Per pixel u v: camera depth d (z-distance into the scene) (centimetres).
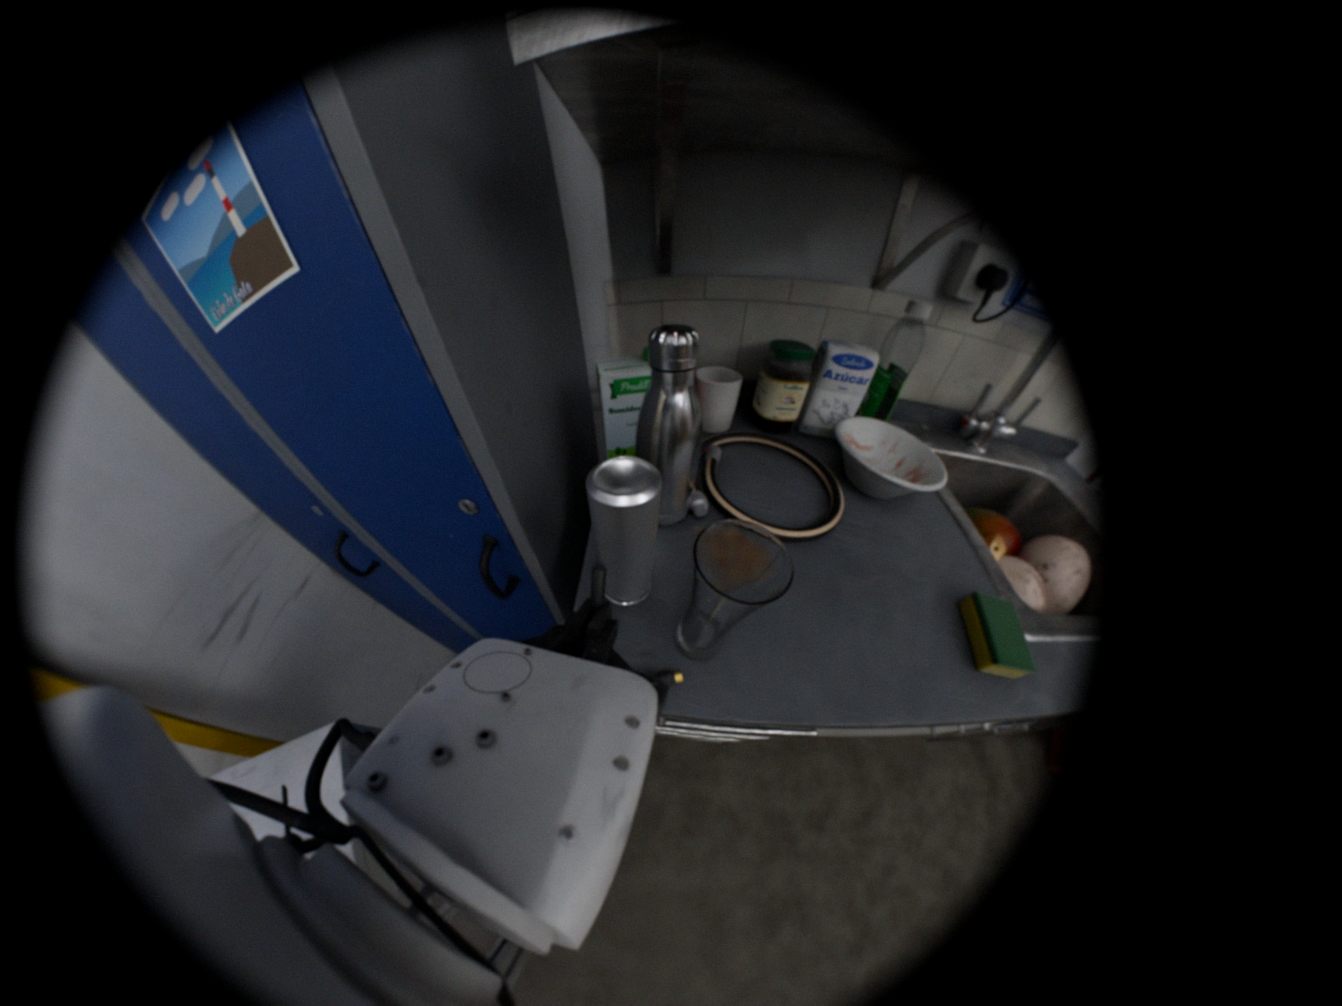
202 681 34.9
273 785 22.5
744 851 64.5
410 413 20.4
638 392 31.3
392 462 25.6
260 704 45.5
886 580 25.1
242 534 43.2
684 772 84.1
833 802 64.7
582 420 53.1
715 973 43.9
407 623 92.7
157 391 20.4
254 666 45.2
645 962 50.2
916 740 64.9
